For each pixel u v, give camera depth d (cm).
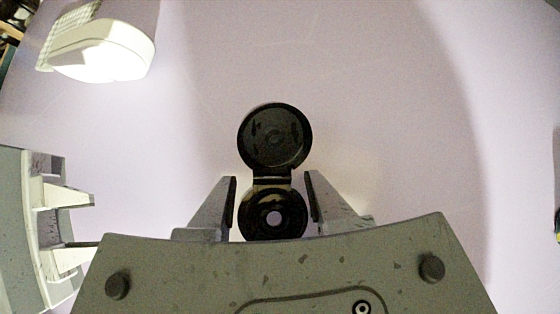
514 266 13.6
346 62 18.0
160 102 19.1
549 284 12.0
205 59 19.2
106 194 18.7
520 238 14.0
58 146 20.4
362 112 17.5
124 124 19.3
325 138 17.5
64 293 5.9
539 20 16.3
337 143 17.4
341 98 17.7
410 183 16.5
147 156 18.6
